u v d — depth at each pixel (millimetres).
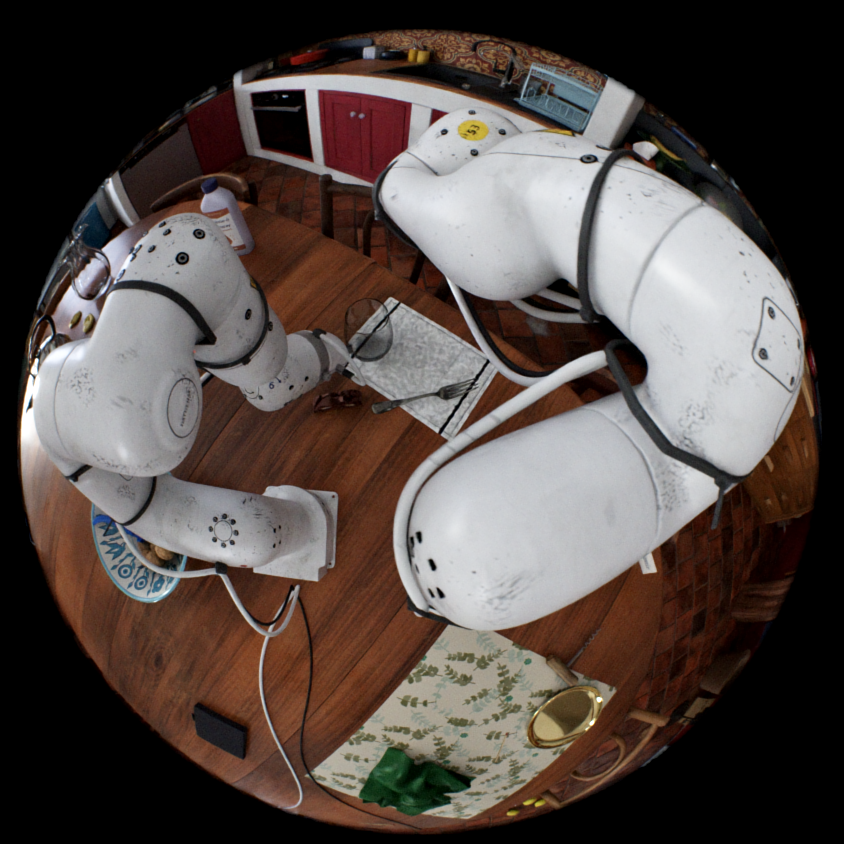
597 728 466
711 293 66
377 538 549
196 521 266
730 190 598
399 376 615
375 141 1313
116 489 210
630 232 86
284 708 449
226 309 184
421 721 466
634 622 538
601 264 103
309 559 460
